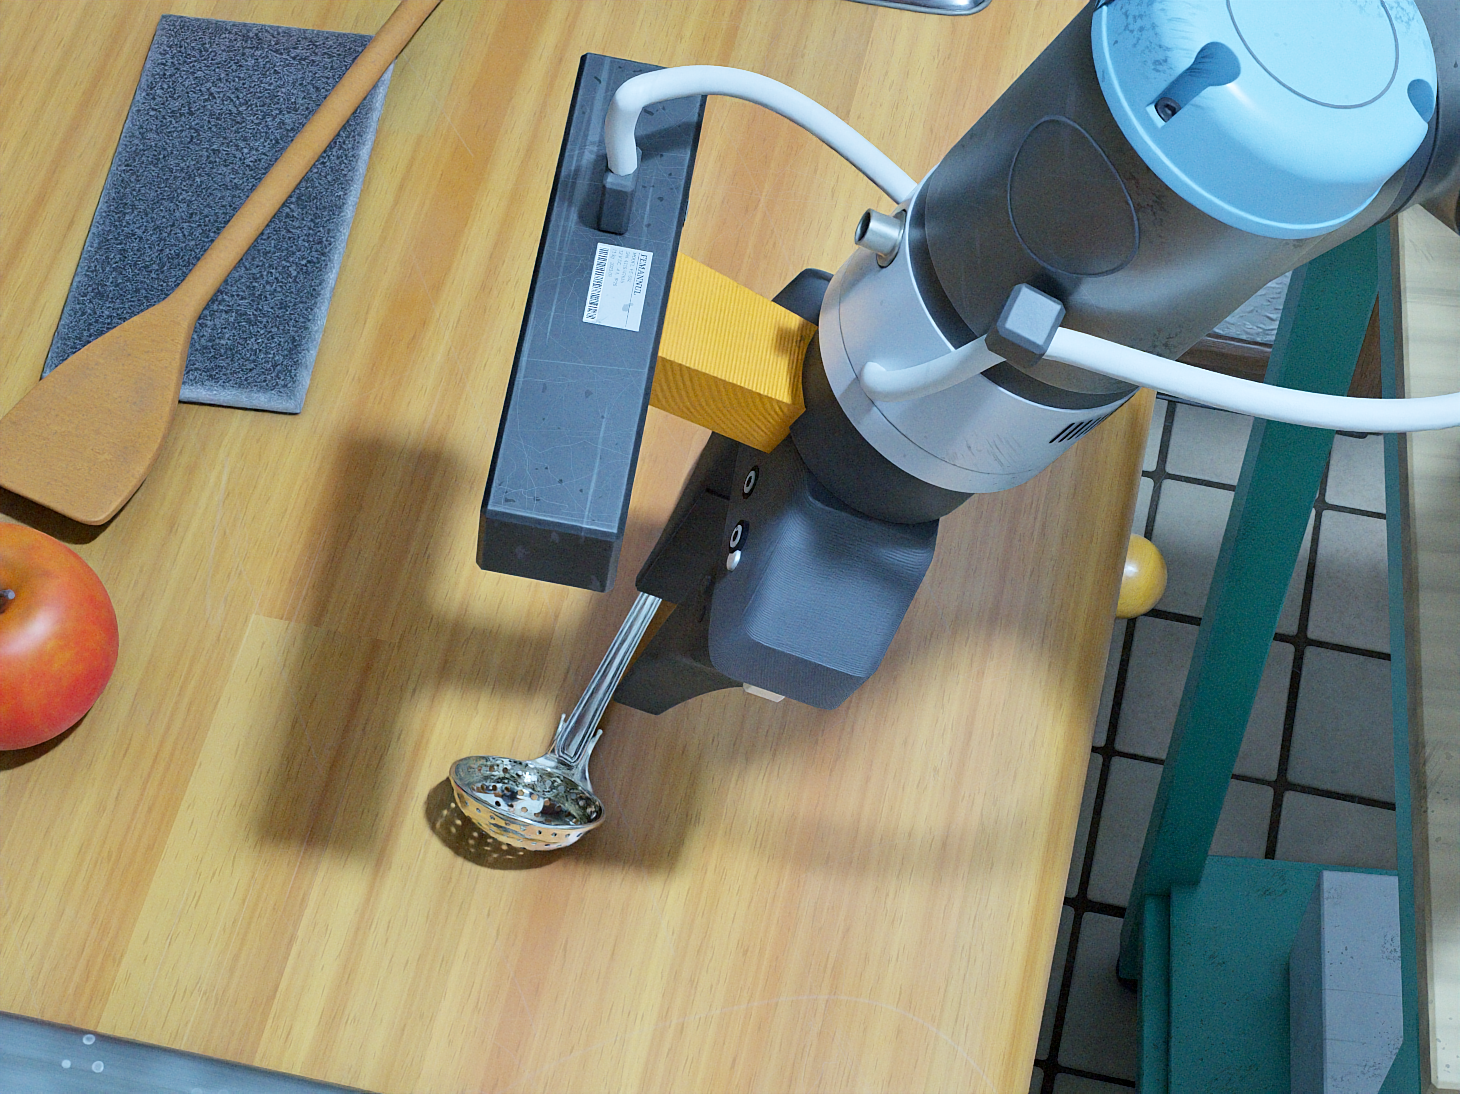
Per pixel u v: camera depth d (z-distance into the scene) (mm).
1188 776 1464
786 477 646
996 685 811
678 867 780
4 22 949
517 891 776
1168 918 1570
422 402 865
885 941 768
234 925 771
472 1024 755
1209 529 1868
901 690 810
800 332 642
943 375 571
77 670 767
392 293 887
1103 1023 1681
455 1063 749
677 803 791
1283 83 507
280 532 839
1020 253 552
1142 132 516
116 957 766
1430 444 870
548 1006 758
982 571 832
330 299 882
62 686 765
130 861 781
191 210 895
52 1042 746
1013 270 556
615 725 804
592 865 781
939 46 943
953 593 828
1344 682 1806
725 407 636
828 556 642
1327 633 1825
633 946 768
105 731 803
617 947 767
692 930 770
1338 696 1800
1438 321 895
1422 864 795
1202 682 1385
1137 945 1634
